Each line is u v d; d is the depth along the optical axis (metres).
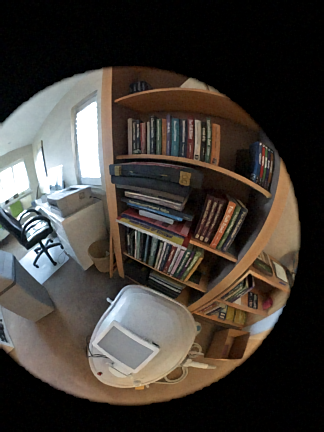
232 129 0.174
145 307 0.511
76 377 0.251
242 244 0.344
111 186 0.564
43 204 1.230
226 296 0.479
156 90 0.136
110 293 1.035
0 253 0.444
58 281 1.098
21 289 0.472
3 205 1.731
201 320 0.705
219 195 0.361
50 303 0.810
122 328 0.351
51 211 0.951
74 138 0.858
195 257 0.511
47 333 0.570
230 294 0.444
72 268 1.268
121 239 0.814
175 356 0.275
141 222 0.555
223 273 0.453
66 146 0.950
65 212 0.820
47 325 0.643
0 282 0.315
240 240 0.376
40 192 2.768
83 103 0.484
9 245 1.564
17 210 1.932
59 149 1.057
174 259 0.617
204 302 0.602
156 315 0.467
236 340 0.326
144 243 0.709
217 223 0.369
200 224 0.427
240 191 0.352
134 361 0.239
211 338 0.510
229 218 0.315
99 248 1.278
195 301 0.670
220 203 0.322
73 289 1.041
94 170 1.247
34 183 2.433
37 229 1.120
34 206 2.225
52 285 1.042
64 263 1.323
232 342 0.348
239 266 0.331
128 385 0.158
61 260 1.359
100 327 0.460
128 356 0.260
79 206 0.928
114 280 1.160
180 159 0.314
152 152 0.370
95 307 0.903
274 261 0.249
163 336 0.368
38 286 0.803
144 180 0.374
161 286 0.844
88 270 1.258
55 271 1.208
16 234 0.745
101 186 1.077
